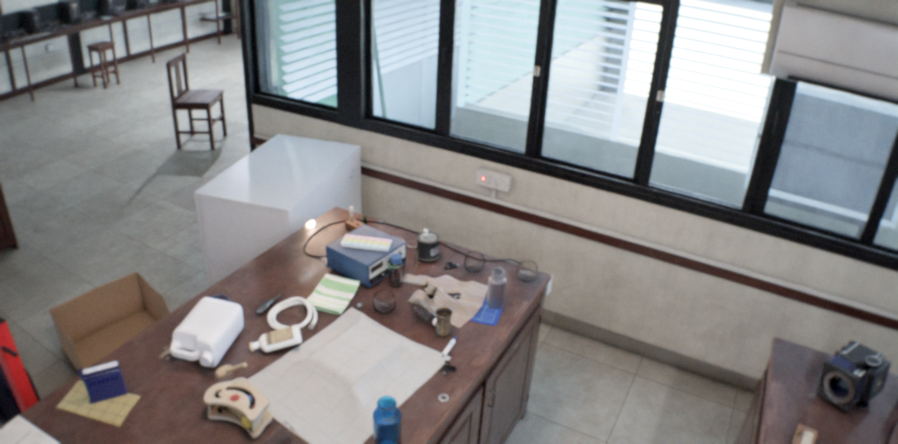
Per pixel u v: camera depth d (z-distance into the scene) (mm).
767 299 3195
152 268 4349
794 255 3029
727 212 3124
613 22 8280
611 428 3204
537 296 2735
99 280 4175
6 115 7266
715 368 3507
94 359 3444
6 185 5458
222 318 2281
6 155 6106
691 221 3252
